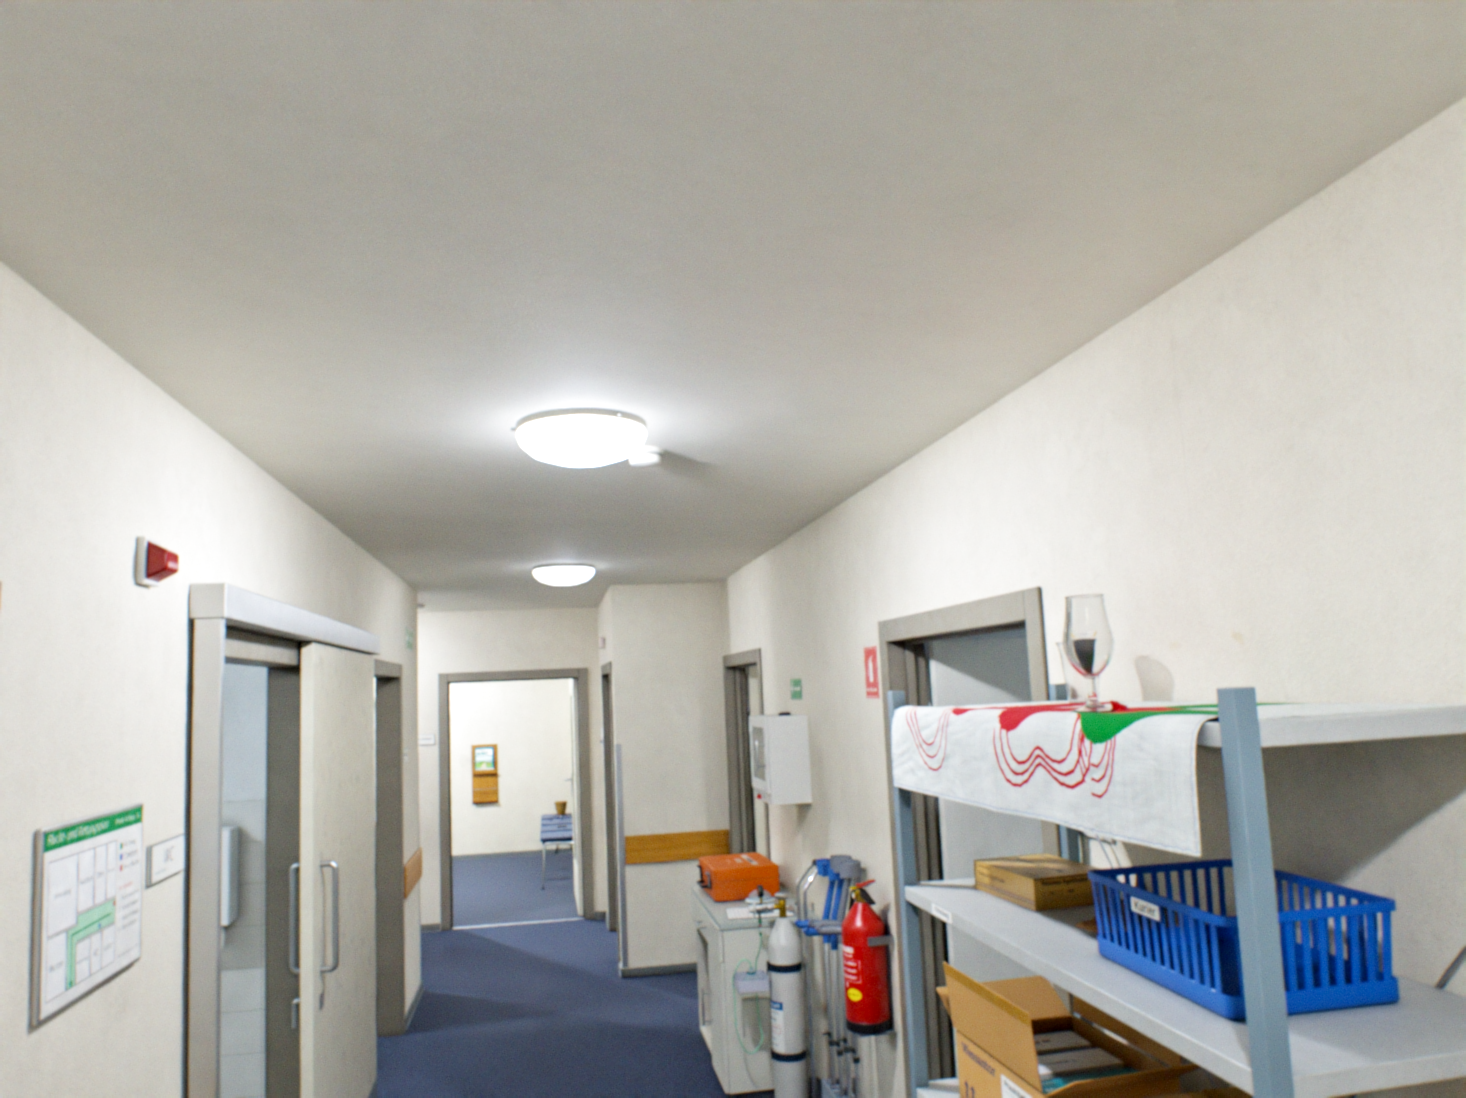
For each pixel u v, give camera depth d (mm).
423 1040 5481
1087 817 1392
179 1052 2265
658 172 1411
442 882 8118
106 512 1962
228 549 2728
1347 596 1509
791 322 2023
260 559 3037
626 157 1367
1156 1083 1782
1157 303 1966
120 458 2033
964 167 1431
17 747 1606
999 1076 1896
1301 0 1088
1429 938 1371
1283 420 1635
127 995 1997
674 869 6692
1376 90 1268
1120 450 2107
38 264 1600
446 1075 4955
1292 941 1272
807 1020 4517
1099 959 1563
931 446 3139
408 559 5195
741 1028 4464
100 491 1937
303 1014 3278
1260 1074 1084
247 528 2909
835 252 1701
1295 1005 1265
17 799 1601
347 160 1340
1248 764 1115
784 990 4228
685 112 1265
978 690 3553
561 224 1555
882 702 3613
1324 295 1540
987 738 1720
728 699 6788
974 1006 1970
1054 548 2392
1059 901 1915
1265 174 1482
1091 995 1434
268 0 1023
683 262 1715
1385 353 1429
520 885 9896
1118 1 1082
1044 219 1606
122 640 2025
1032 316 2044
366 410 2503
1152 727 1262
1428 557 1365
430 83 1179
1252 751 1118
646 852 6655
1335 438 1526
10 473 1604
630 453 2742
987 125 1323
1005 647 3590
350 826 3995
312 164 1345
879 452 3215
